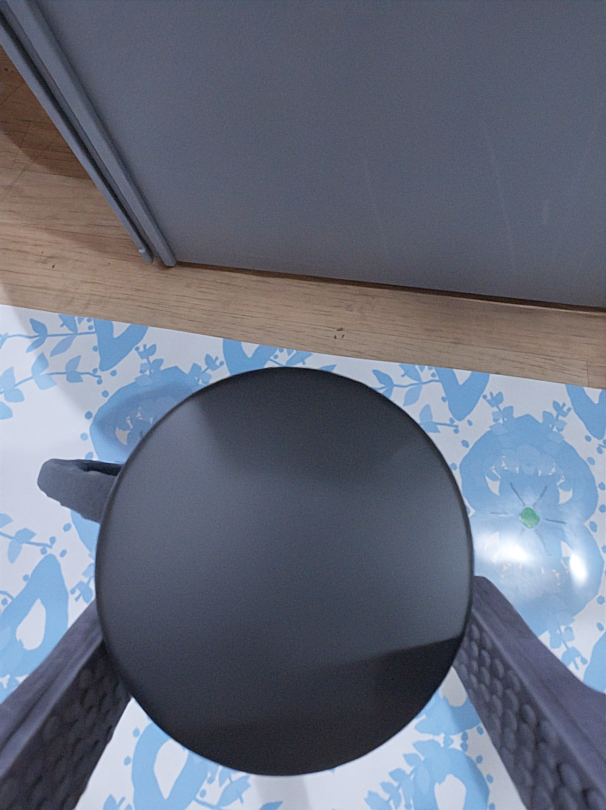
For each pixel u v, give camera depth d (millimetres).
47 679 59
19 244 199
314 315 194
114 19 88
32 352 183
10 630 153
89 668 64
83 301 192
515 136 106
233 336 189
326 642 65
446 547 69
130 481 70
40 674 60
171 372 183
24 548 161
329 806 141
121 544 68
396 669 64
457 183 124
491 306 198
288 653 64
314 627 65
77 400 178
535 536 168
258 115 108
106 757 143
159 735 145
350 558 68
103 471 142
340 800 142
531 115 100
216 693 62
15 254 197
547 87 93
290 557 68
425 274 178
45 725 53
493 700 64
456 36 84
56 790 54
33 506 165
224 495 70
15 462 170
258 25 86
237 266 189
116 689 71
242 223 156
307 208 143
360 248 164
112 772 142
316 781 143
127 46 94
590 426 182
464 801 143
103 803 140
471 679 72
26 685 58
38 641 152
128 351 185
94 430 174
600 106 96
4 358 182
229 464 72
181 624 65
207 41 91
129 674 63
